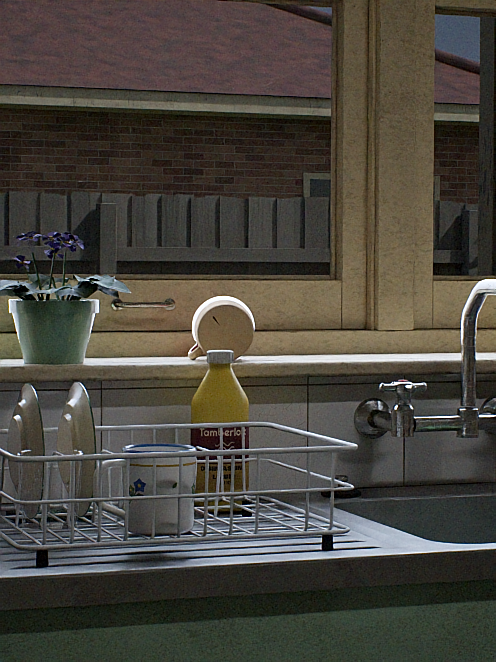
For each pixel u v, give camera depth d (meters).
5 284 2.165
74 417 1.938
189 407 2.282
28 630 1.709
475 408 2.308
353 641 1.833
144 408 2.260
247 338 2.287
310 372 2.296
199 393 2.175
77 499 1.769
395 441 2.390
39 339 2.192
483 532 2.337
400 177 2.529
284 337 2.474
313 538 1.980
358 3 2.528
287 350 2.477
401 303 2.538
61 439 1.977
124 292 2.420
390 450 2.388
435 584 1.865
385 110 2.517
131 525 1.844
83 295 2.183
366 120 2.539
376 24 2.520
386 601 1.845
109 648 1.739
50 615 1.716
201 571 1.749
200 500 2.128
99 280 2.198
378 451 2.381
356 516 2.115
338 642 1.827
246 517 1.992
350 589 1.830
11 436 1.958
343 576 1.805
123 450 1.850
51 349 2.194
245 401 2.186
